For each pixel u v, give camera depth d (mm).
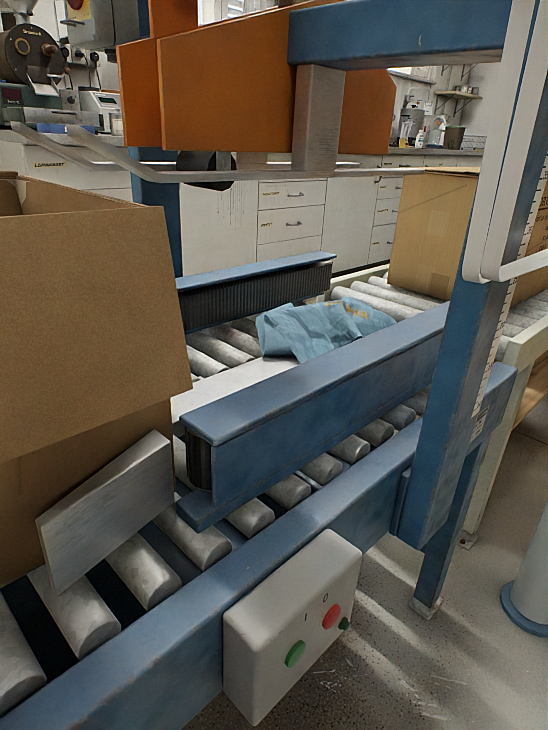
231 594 387
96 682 320
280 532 450
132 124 493
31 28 1738
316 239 2931
